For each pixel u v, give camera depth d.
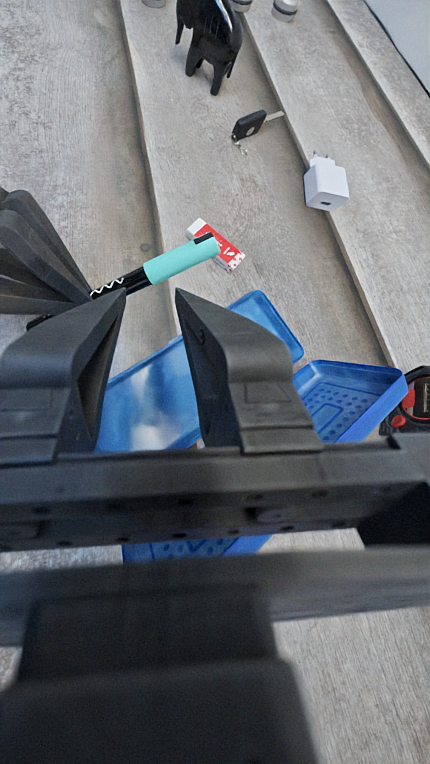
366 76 0.443
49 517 0.056
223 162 0.322
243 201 0.305
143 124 0.322
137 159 0.302
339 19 0.499
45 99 0.311
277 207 0.311
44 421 0.062
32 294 0.140
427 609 0.197
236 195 0.307
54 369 0.068
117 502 0.053
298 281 0.279
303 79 0.411
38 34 0.348
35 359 0.069
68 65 0.337
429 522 0.055
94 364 0.109
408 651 0.186
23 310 0.136
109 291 0.164
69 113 0.309
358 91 0.424
